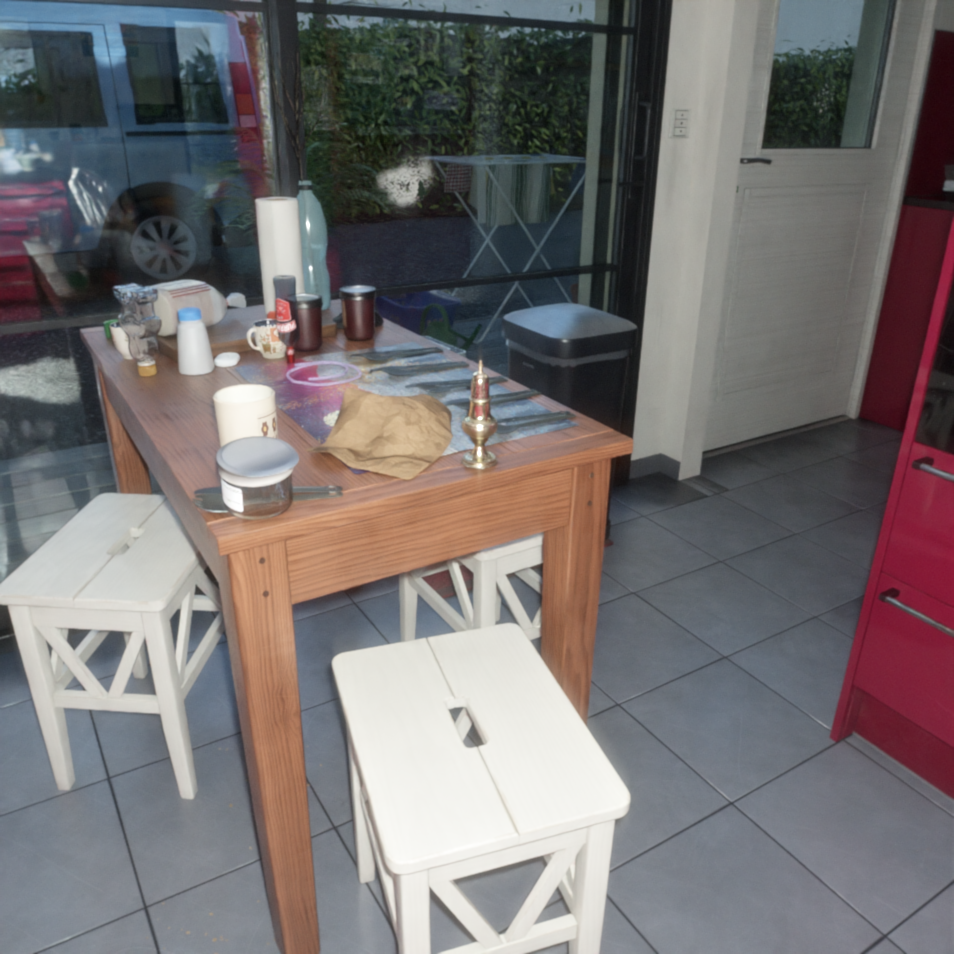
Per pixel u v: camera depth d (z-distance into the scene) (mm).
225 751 1666
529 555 1611
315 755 1661
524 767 1025
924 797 1574
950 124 3155
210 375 1433
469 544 1129
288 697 1053
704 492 2824
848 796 1576
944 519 1404
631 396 2762
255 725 1042
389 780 1002
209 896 1357
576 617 1292
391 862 897
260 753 1062
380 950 1276
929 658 1483
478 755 1043
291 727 1073
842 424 3453
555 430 1212
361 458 1103
